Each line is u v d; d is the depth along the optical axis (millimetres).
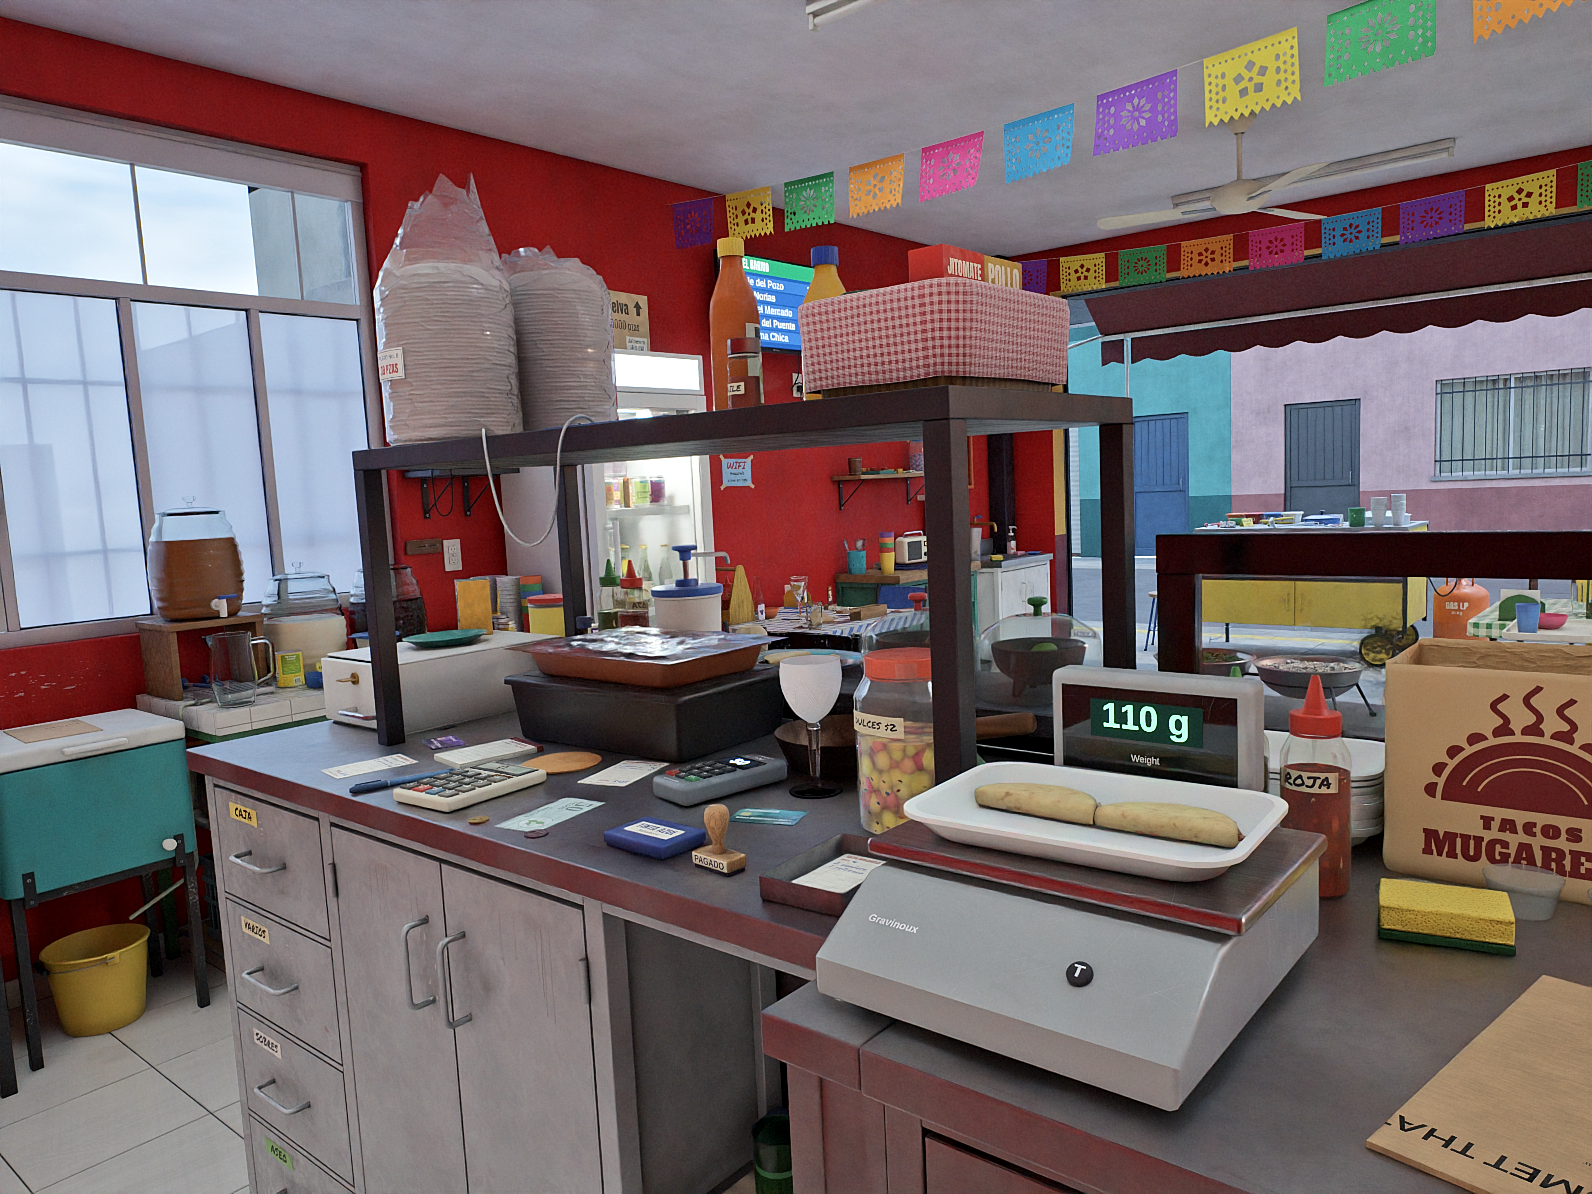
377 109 3781
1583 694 926
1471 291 6360
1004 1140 691
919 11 3197
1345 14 2912
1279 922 788
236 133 3428
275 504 3614
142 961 2950
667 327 4850
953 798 928
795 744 1458
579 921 1216
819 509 5714
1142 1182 632
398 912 1476
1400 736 1018
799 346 5342
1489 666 1115
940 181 3795
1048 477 6886
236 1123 2428
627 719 1618
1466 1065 697
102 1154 2335
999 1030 722
